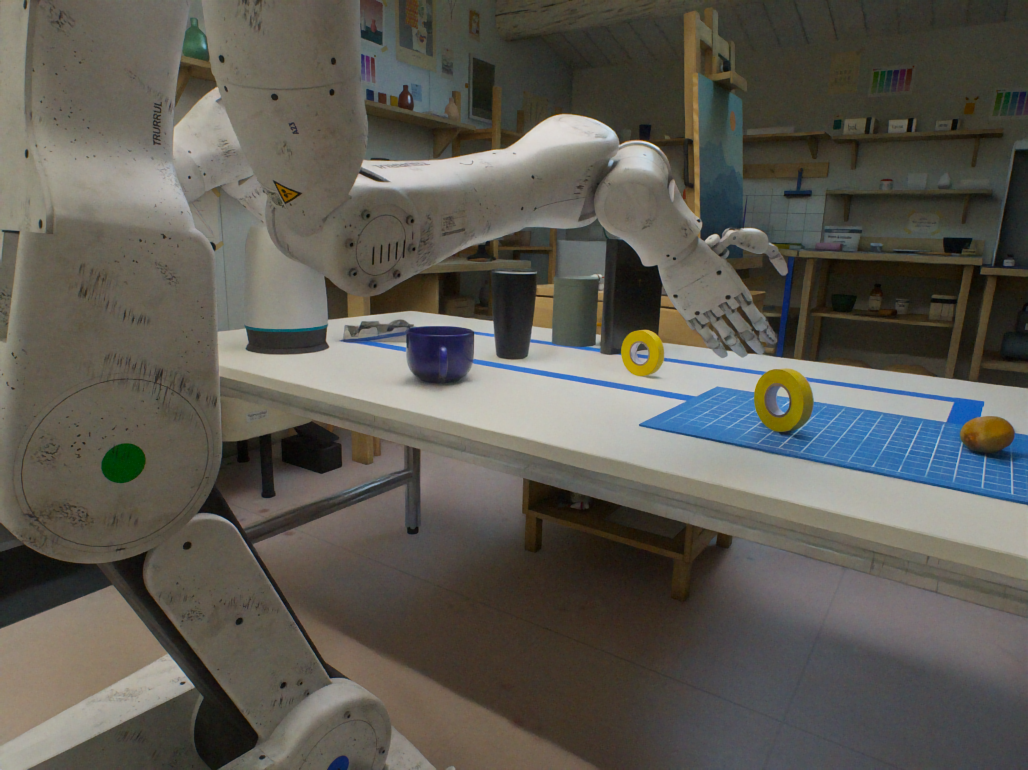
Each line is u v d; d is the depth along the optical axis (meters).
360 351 1.357
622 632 1.659
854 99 3.698
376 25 3.104
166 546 0.566
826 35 3.660
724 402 1.020
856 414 0.975
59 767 0.656
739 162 2.583
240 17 0.388
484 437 0.862
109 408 0.482
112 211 0.465
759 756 1.276
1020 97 3.312
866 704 1.429
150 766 0.728
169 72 0.514
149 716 0.717
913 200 3.632
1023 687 1.501
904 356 3.787
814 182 3.879
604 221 0.715
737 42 3.877
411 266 0.554
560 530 2.216
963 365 3.641
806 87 3.816
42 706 1.345
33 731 0.769
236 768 0.642
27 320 0.435
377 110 3.012
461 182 0.575
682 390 1.106
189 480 0.537
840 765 1.261
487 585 1.858
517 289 1.277
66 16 0.456
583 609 1.755
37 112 0.460
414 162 0.572
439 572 1.920
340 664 1.504
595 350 1.456
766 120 3.960
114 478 0.492
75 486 0.474
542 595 1.816
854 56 3.662
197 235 0.510
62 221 0.441
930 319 3.418
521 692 1.432
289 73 0.405
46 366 0.448
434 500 2.426
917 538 0.595
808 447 0.812
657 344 1.173
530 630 1.655
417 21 3.313
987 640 1.676
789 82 3.858
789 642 1.641
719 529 0.711
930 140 3.543
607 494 0.783
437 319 1.870
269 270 1.265
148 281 0.487
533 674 1.491
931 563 0.601
